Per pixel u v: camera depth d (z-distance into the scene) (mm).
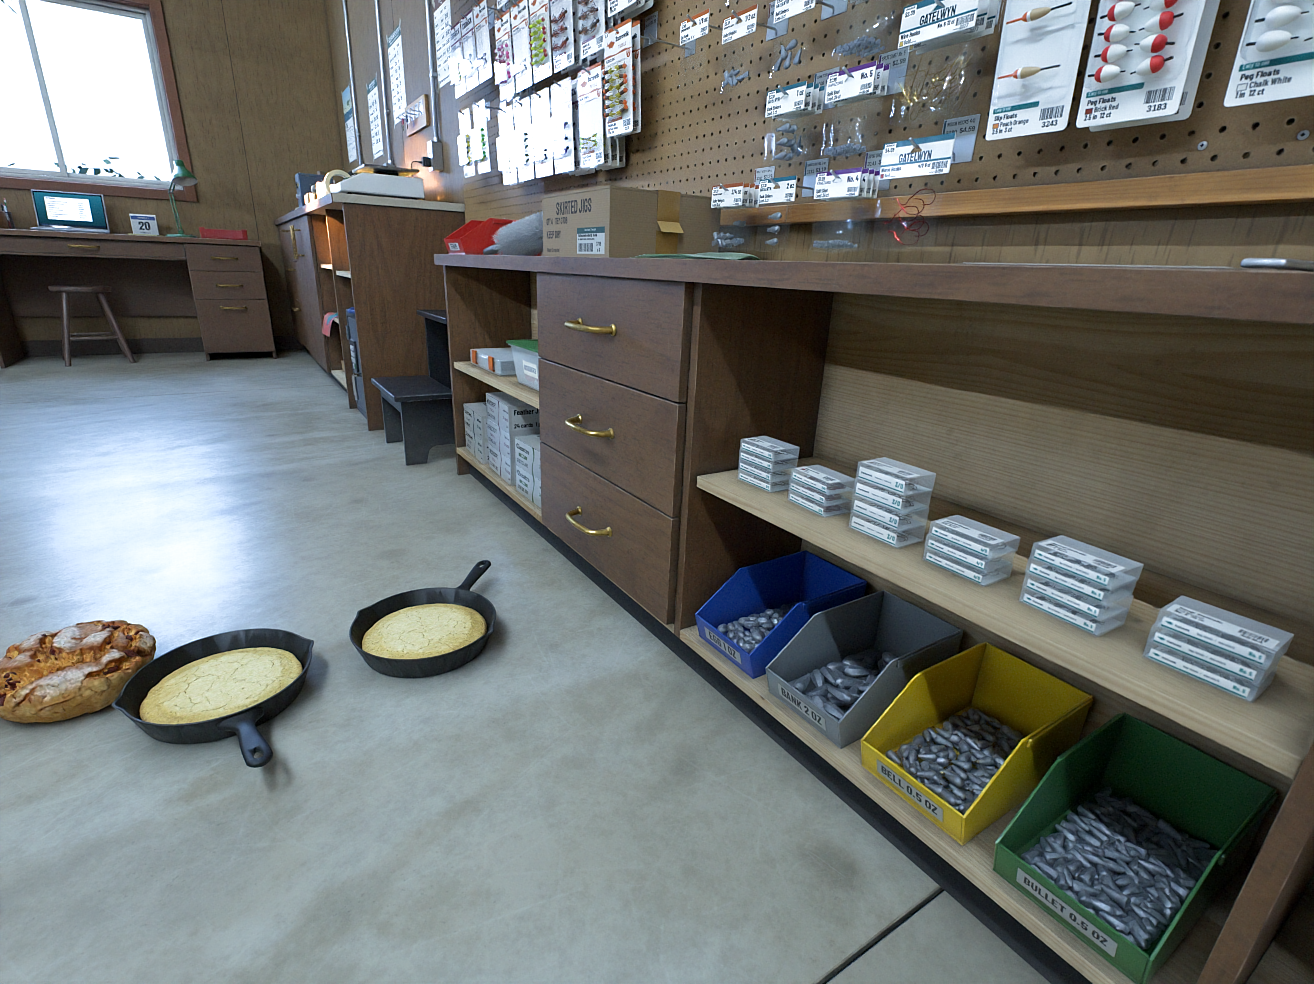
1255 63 560
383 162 3627
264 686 1020
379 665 1091
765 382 1037
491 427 1858
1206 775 701
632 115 1349
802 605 988
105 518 1703
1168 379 695
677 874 768
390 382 2354
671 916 718
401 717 1011
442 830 814
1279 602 646
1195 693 515
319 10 4302
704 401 980
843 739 837
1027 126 723
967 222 886
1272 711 497
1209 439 673
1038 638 590
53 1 3715
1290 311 395
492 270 2008
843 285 676
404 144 3208
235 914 701
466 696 1066
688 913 722
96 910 699
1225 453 664
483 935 690
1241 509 660
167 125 4116
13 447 2258
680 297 933
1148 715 761
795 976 662
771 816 855
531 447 1616
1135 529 743
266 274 4591
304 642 1114
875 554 749
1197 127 650
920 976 667
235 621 1254
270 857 769
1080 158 740
